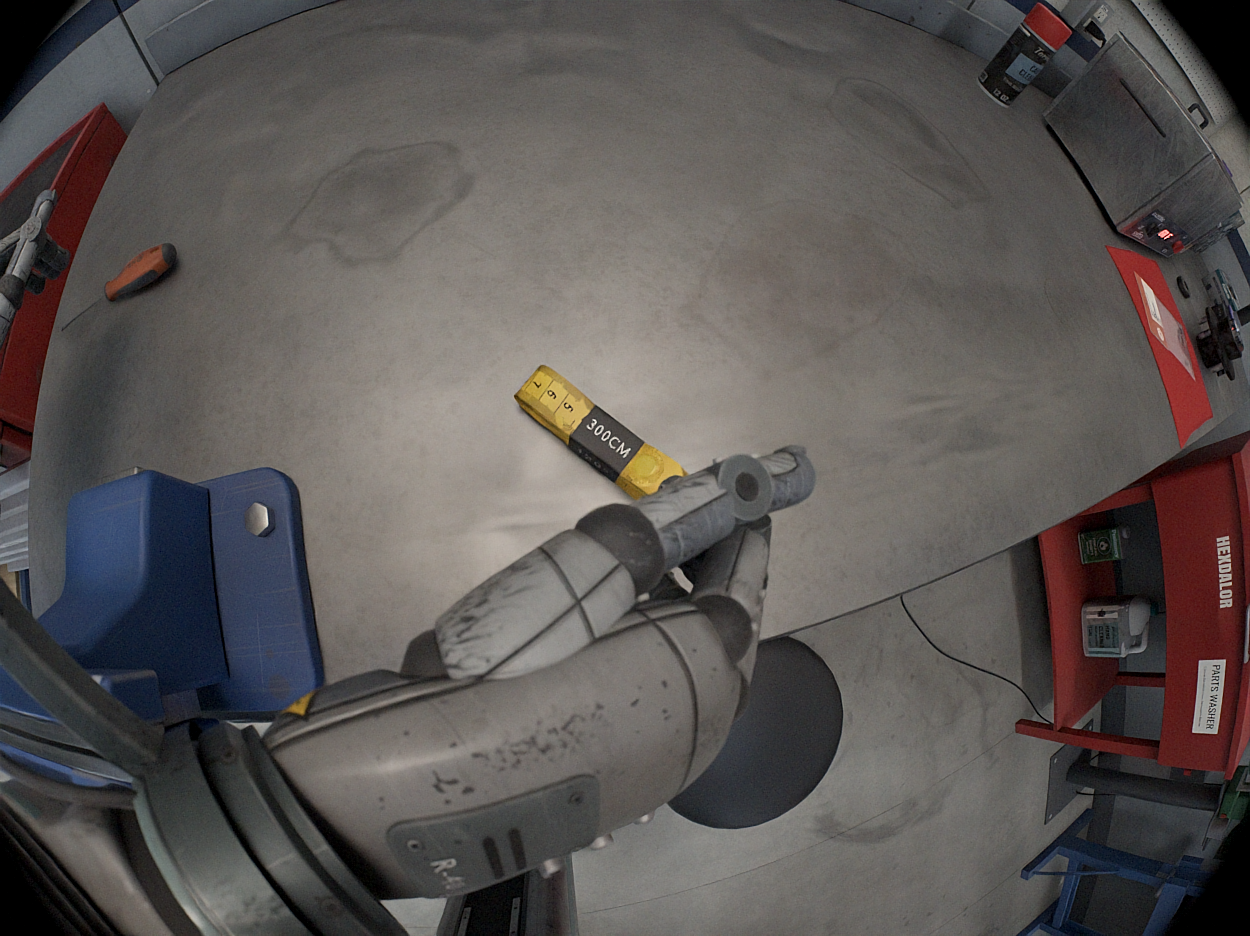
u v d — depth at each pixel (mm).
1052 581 1078
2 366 199
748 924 971
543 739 76
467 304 270
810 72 370
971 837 1079
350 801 62
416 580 237
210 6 242
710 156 318
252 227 265
